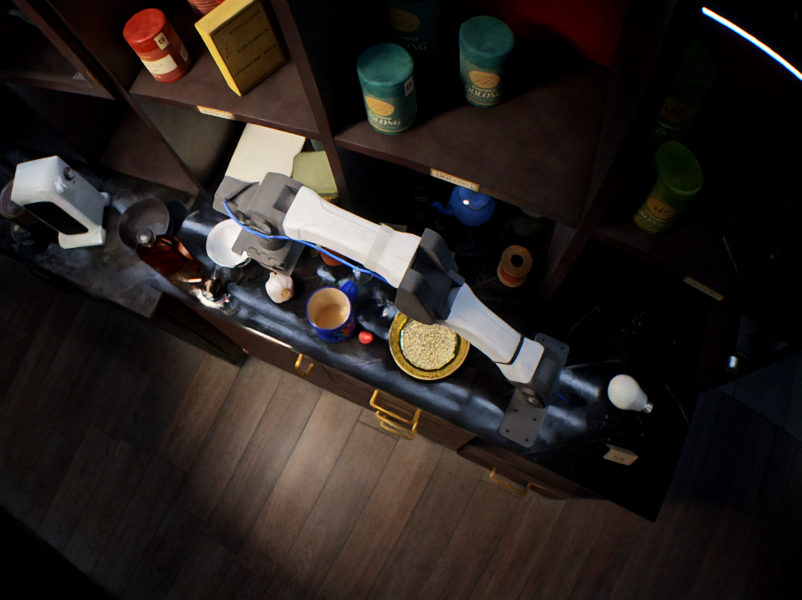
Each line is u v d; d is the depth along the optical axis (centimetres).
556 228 85.5
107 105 140.5
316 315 105.7
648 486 71.8
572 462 79.9
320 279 108.6
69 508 217.5
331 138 72.9
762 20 15.5
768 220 41.4
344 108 72.2
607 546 131.5
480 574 148.9
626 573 125.9
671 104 43.1
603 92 56.2
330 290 98.6
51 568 191.7
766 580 93.7
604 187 46.5
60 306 242.5
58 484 222.2
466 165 63.7
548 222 90.3
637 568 124.3
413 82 60.7
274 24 79.6
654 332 76.7
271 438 190.1
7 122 161.3
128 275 136.8
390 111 64.2
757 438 109.9
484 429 88.6
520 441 84.3
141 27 78.5
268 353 155.5
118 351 224.5
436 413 93.2
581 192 56.1
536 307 85.5
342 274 106.8
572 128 57.8
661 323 76.2
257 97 79.6
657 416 73.6
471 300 72.0
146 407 213.4
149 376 215.9
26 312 250.1
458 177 64.1
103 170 148.4
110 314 230.2
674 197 42.4
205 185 123.2
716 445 118.8
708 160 47.4
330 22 58.8
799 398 100.9
